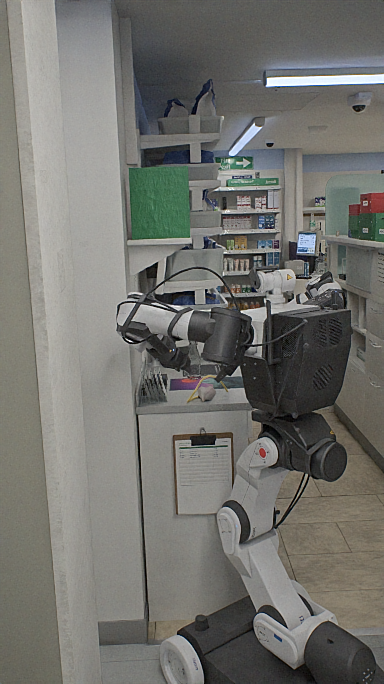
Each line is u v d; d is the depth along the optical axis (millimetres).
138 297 1831
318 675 1882
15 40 773
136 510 2337
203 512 2445
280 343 1782
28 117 791
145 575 2601
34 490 884
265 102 4211
